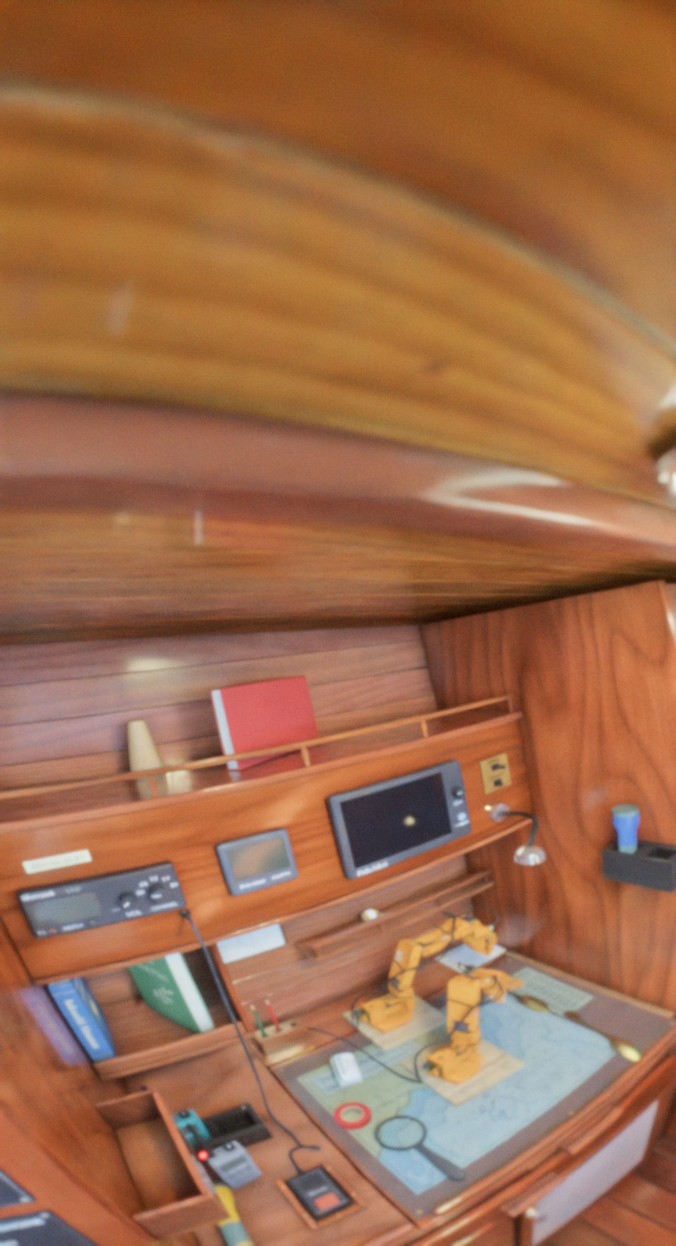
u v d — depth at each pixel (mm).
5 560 352
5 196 62
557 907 930
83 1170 194
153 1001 669
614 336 140
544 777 963
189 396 171
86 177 63
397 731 978
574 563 629
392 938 1033
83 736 824
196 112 51
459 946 1109
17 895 493
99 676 862
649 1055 532
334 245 97
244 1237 230
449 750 905
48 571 406
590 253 98
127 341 128
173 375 152
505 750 978
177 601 648
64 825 566
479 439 231
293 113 54
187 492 179
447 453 236
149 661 914
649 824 760
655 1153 563
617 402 191
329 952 855
